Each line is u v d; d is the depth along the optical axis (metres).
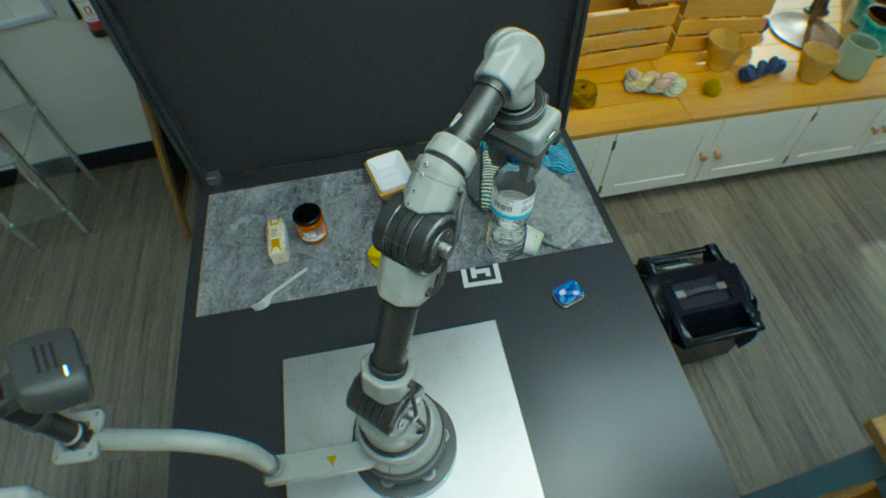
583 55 1.897
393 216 0.460
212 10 0.938
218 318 1.040
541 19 1.099
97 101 2.100
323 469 0.706
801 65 1.868
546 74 1.226
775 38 2.088
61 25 1.801
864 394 1.599
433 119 1.275
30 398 0.437
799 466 1.479
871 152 2.284
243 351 0.995
